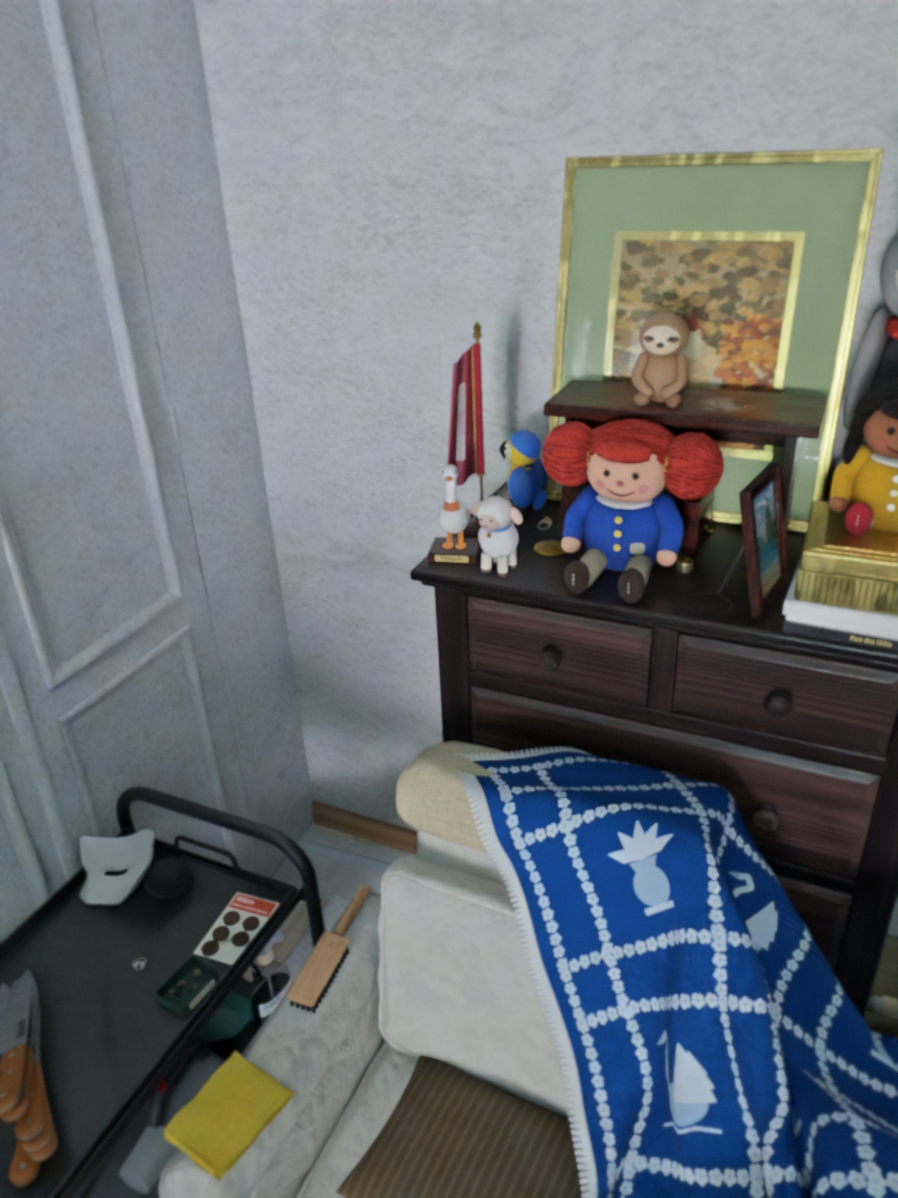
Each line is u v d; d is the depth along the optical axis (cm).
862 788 119.0
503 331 154.3
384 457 176.5
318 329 169.6
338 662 207.7
